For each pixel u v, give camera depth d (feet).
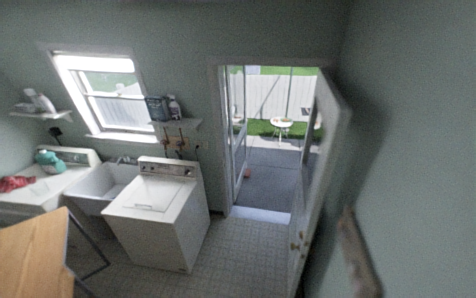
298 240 5.013
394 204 2.110
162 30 5.125
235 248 7.779
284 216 8.999
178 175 6.767
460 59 1.537
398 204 2.048
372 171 2.614
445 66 1.659
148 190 6.383
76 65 6.346
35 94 6.700
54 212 5.458
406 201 1.936
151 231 5.788
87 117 7.318
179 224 5.718
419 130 1.854
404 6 2.330
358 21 3.720
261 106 17.279
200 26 4.908
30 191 6.466
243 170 11.002
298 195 6.047
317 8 4.312
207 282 6.811
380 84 2.638
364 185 2.799
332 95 3.062
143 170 6.964
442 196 1.558
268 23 4.613
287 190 10.401
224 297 6.450
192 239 6.823
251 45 4.927
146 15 5.007
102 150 8.079
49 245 4.680
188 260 6.665
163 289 6.676
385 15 2.737
